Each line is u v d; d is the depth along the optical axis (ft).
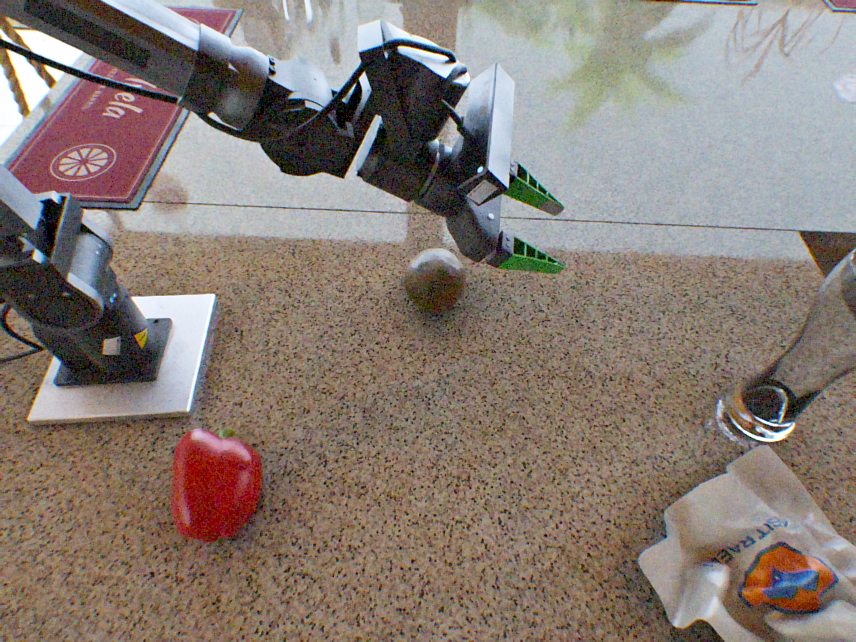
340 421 1.766
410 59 1.183
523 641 1.402
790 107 3.088
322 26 3.469
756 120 2.989
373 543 1.536
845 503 1.664
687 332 2.052
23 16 0.950
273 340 1.952
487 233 1.442
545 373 1.912
